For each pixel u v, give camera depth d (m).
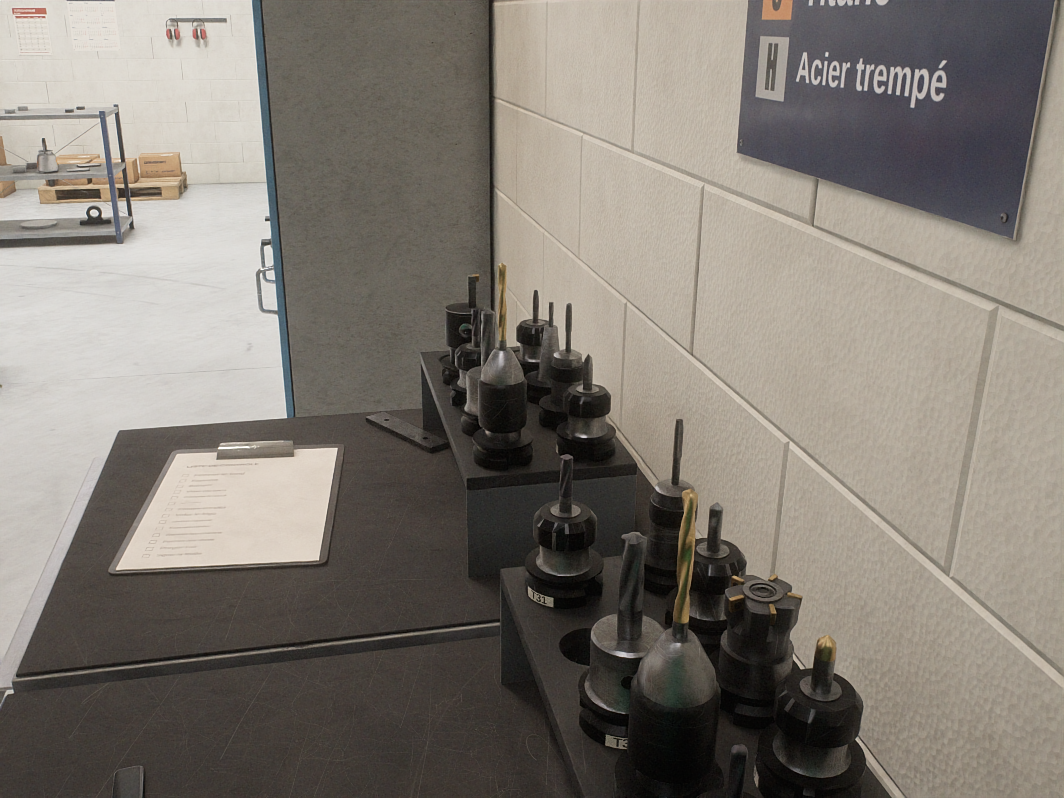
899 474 0.744
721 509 0.704
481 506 1.005
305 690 0.855
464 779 0.757
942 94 0.654
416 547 1.090
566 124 1.621
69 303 5.744
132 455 1.309
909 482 0.732
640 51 1.243
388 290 2.316
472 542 1.018
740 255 0.995
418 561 1.062
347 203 2.224
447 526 1.136
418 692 0.855
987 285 0.629
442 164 2.240
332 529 1.126
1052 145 0.564
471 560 1.025
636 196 1.299
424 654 0.906
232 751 0.782
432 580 1.026
